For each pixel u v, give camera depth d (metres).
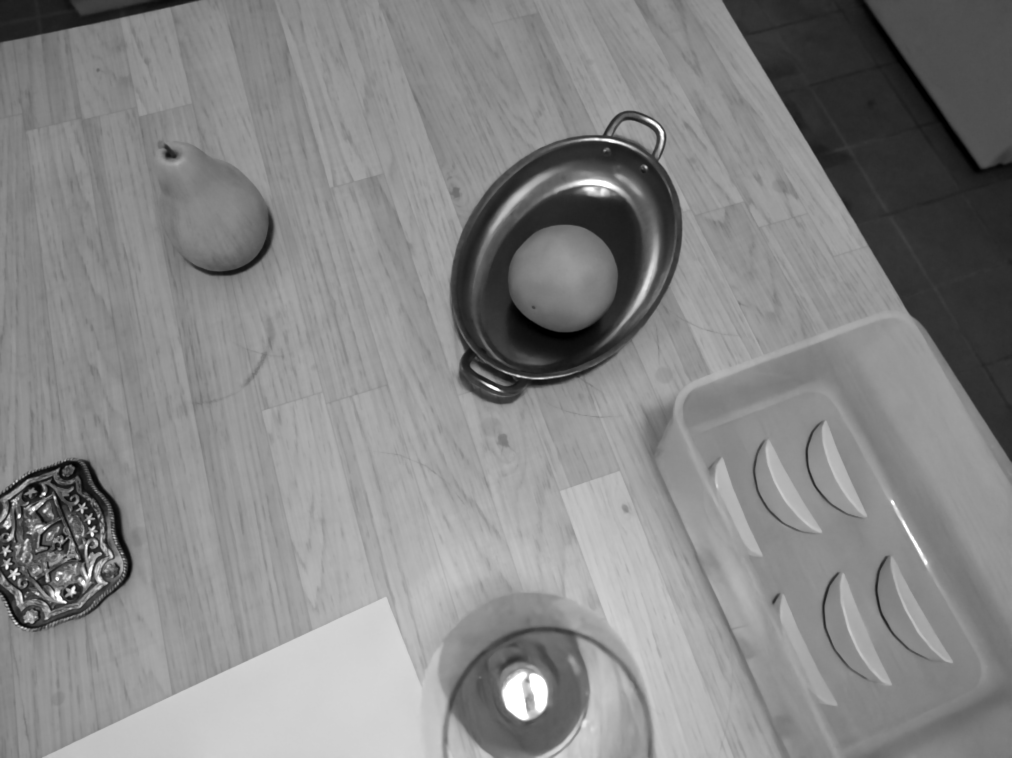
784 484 0.417
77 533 0.405
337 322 0.471
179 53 0.551
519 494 0.433
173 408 0.448
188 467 0.434
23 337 0.463
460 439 0.445
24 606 0.392
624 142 0.488
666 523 0.429
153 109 0.531
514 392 0.412
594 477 0.438
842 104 1.688
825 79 1.715
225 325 0.469
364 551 0.419
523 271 0.423
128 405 0.448
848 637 0.384
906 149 1.644
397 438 0.444
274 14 0.568
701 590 0.415
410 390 0.455
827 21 1.783
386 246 0.493
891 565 0.408
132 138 0.521
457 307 0.440
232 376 0.456
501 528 0.425
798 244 0.501
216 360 0.460
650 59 0.559
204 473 0.433
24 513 0.408
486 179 0.515
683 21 0.575
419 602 0.409
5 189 0.503
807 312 0.482
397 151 0.522
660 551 0.422
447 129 0.530
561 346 0.468
